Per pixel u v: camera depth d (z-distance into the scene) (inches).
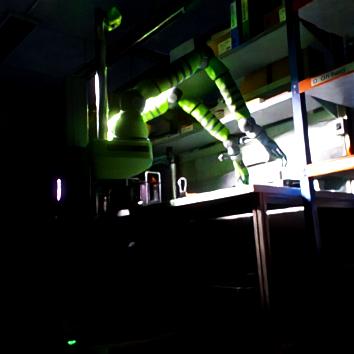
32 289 148.92
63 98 79.73
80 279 71.92
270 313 64.33
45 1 168.27
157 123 150.80
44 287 140.38
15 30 184.39
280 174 84.34
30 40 196.10
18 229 250.10
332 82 73.01
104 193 122.28
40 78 235.48
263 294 65.49
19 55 209.55
